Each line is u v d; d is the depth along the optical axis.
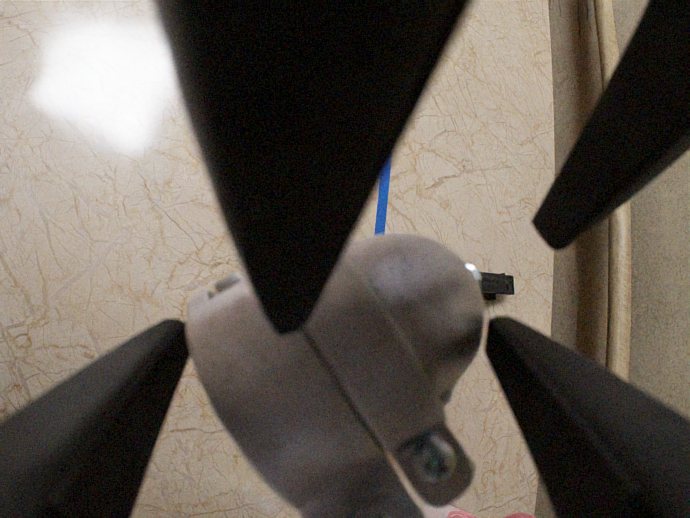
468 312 0.099
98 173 0.369
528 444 0.082
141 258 0.379
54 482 0.051
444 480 0.100
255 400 0.083
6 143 0.335
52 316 0.339
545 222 0.104
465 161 0.575
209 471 0.381
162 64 0.407
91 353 0.349
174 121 0.407
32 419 0.062
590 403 0.069
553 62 1.106
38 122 0.349
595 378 0.076
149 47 0.403
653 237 0.797
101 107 0.376
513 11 0.680
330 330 0.086
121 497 0.065
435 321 0.093
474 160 0.584
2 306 0.321
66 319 0.344
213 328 0.092
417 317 0.092
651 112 0.077
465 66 0.602
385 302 0.092
